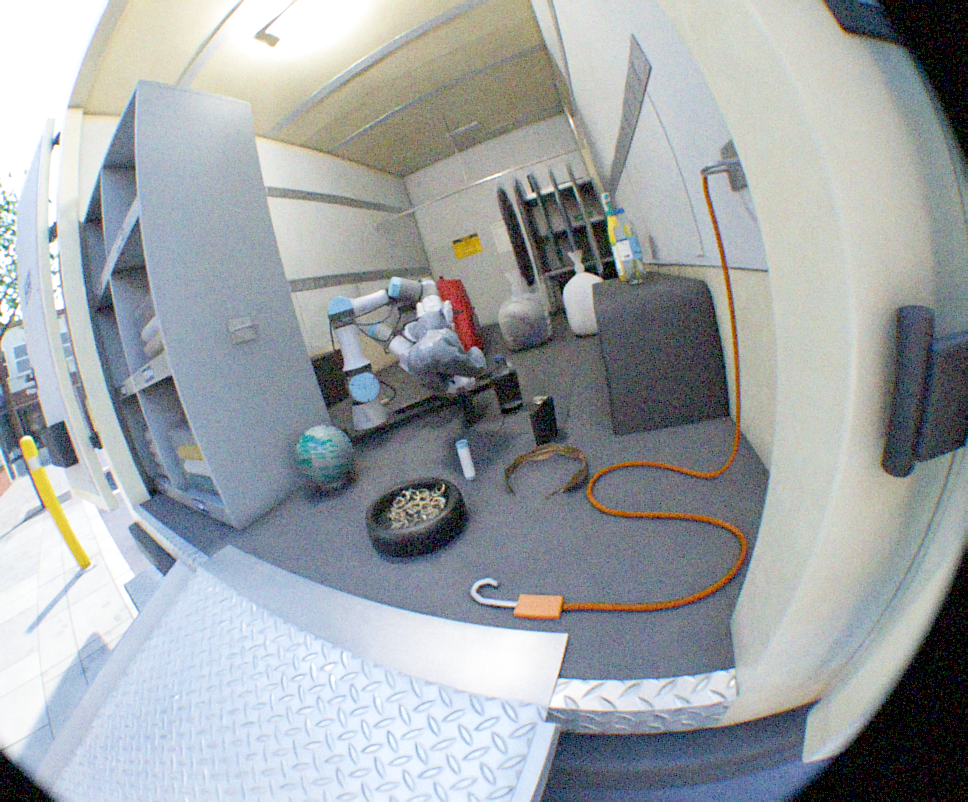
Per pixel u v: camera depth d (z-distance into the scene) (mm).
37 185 694
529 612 308
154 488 1077
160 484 971
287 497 804
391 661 286
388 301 1108
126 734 169
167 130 610
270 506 753
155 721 208
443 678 251
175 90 614
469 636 301
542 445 654
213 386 694
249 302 817
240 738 204
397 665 279
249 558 544
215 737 201
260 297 849
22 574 1086
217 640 356
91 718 170
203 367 680
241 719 231
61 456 807
